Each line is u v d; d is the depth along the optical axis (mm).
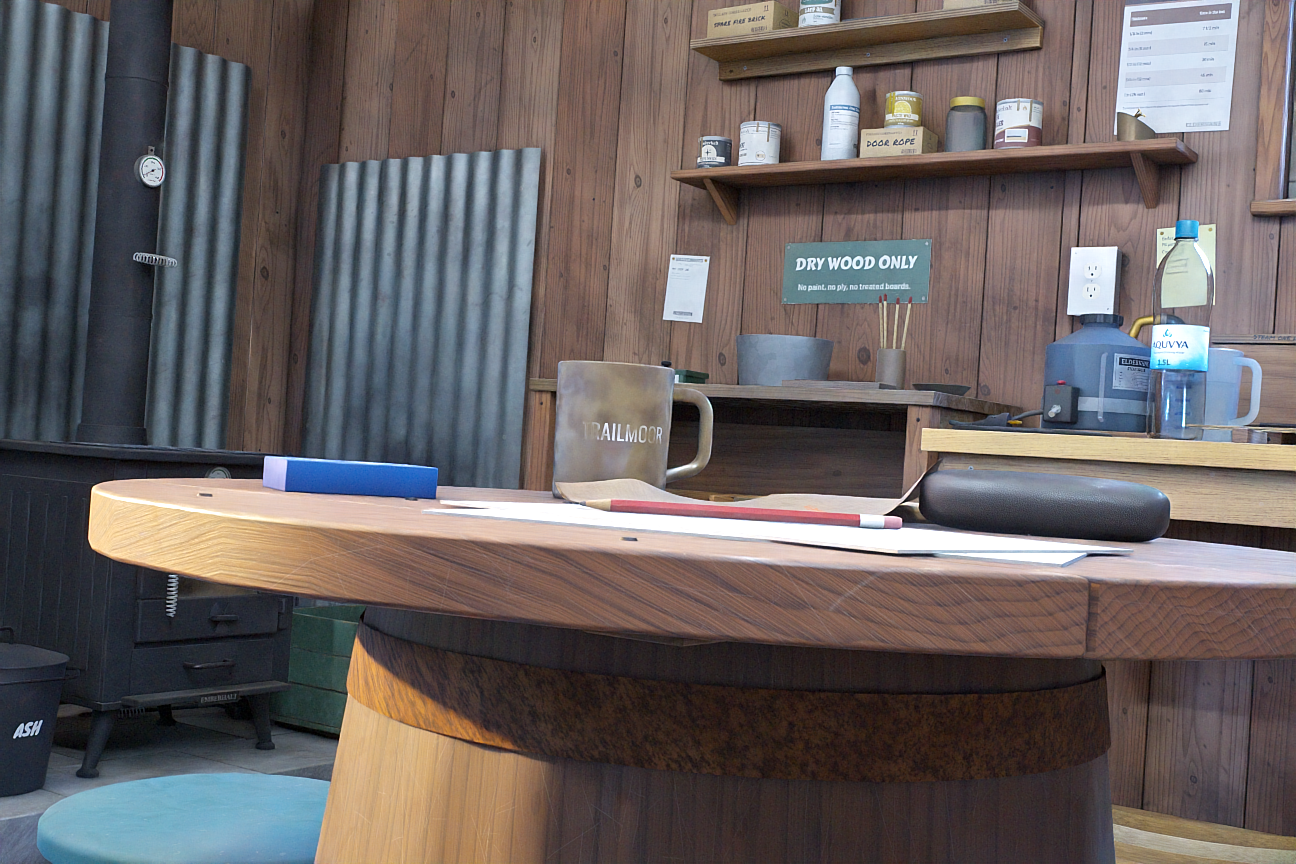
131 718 3476
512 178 3693
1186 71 2809
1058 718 771
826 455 3173
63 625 2920
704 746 701
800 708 704
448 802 746
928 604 560
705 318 3387
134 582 2895
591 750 711
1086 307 2854
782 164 3131
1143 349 2601
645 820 702
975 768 728
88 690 2873
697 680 708
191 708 3537
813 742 703
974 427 2418
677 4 3472
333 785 858
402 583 591
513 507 791
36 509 2988
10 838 2551
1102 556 744
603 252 3557
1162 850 2426
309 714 3392
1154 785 2781
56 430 3524
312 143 4139
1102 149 2752
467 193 3774
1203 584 596
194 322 3837
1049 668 778
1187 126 2803
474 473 3705
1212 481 2203
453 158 3786
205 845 1161
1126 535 959
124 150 3185
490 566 577
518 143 3722
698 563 558
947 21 2961
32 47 3428
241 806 1289
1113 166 2868
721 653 710
